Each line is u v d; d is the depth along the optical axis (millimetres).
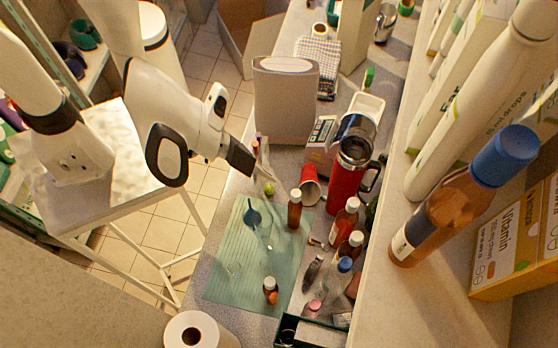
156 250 1568
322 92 695
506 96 153
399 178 251
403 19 787
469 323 228
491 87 150
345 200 569
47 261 281
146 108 374
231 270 613
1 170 1013
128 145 647
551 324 204
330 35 762
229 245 625
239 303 600
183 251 1575
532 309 224
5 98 970
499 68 145
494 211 249
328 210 626
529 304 228
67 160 573
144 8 1128
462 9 227
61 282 304
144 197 632
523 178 258
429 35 286
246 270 615
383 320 225
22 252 255
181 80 1337
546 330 206
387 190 248
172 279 1540
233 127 1751
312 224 649
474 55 176
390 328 223
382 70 748
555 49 163
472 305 231
